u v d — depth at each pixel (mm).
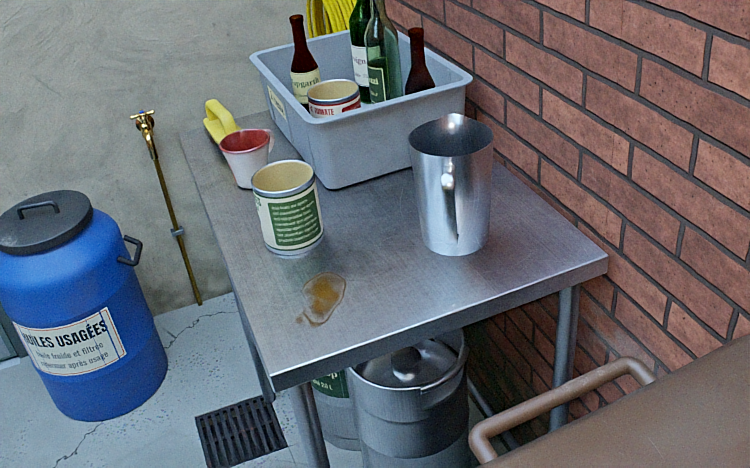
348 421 1754
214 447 1870
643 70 882
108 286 1816
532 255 1067
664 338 1005
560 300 1118
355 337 955
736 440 524
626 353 1116
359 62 1499
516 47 1168
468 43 1331
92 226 1815
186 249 2282
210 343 2223
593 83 995
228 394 2031
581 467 532
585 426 572
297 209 1086
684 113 834
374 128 1243
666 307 980
